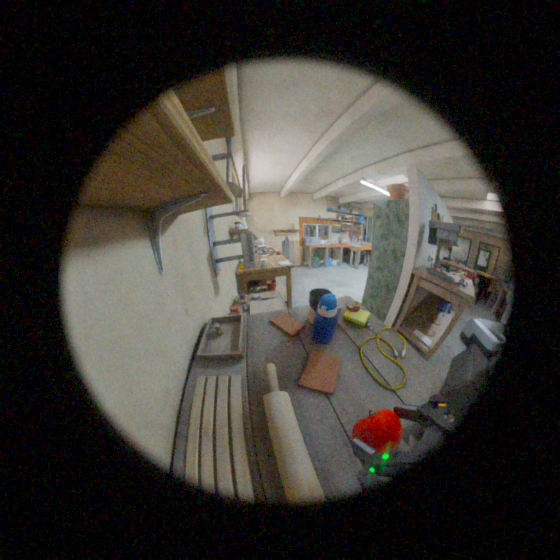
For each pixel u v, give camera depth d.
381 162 0.997
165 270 0.249
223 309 0.758
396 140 0.466
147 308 0.166
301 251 4.154
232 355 0.297
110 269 0.075
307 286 2.661
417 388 0.128
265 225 3.549
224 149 0.671
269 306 0.926
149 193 0.097
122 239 0.097
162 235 0.229
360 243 4.511
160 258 0.218
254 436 0.114
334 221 3.979
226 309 0.825
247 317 0.500
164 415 0.080
